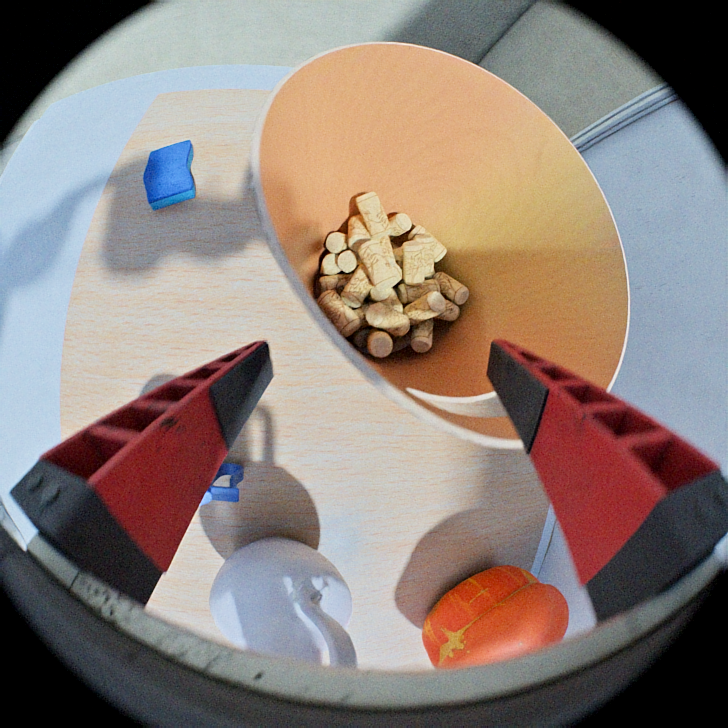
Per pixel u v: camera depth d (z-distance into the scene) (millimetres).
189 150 284
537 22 405
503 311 257
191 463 59
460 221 274
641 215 316
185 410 59
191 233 312
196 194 312
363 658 360
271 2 533
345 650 130
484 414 423
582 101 441
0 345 210
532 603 263
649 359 337
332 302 258
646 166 268
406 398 95
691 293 242
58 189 236
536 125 149
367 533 368
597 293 173
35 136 184
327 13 650
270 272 341
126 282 287
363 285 260
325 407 357
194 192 303
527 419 71
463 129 182
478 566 423
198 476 62
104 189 267
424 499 392
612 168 350
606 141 340
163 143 292
